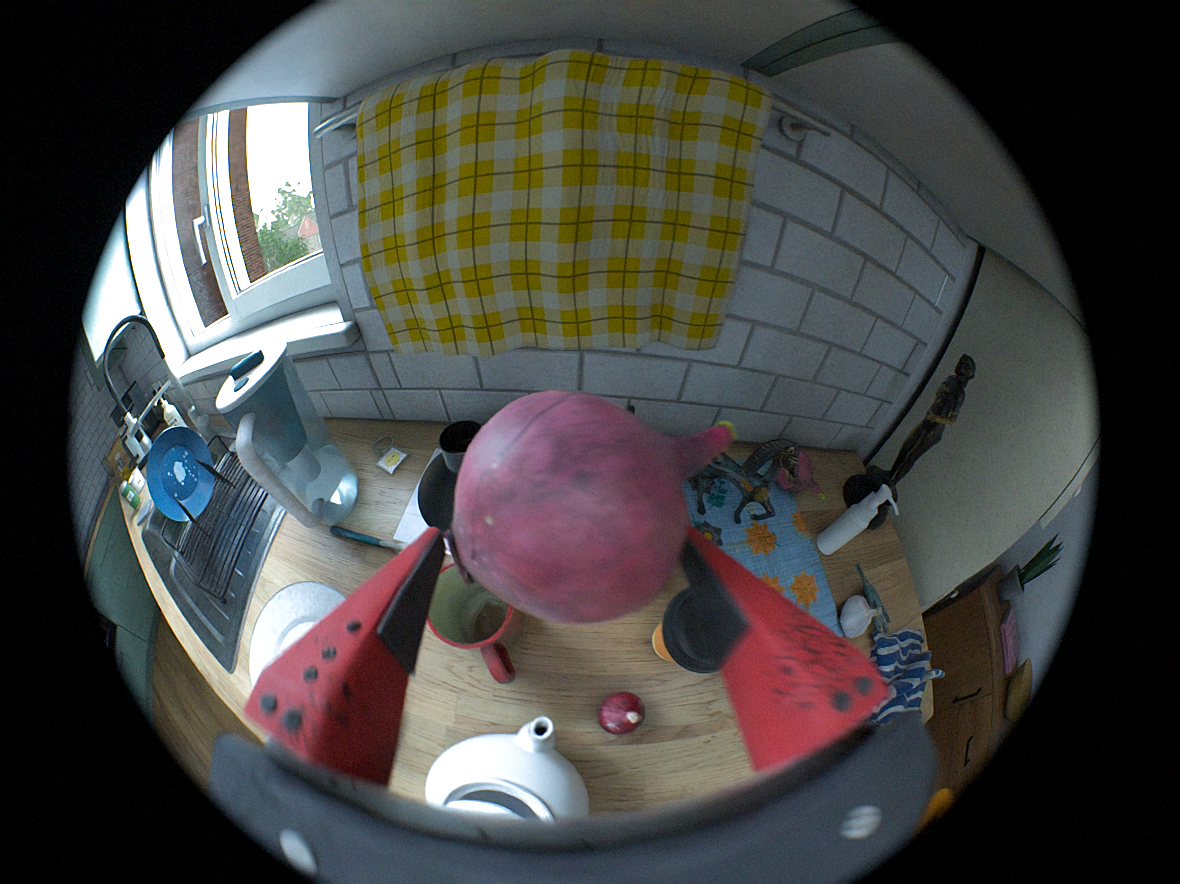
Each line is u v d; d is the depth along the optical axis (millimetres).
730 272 232
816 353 348
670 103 124
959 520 220
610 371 406
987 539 143
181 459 212
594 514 58
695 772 166
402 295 256
